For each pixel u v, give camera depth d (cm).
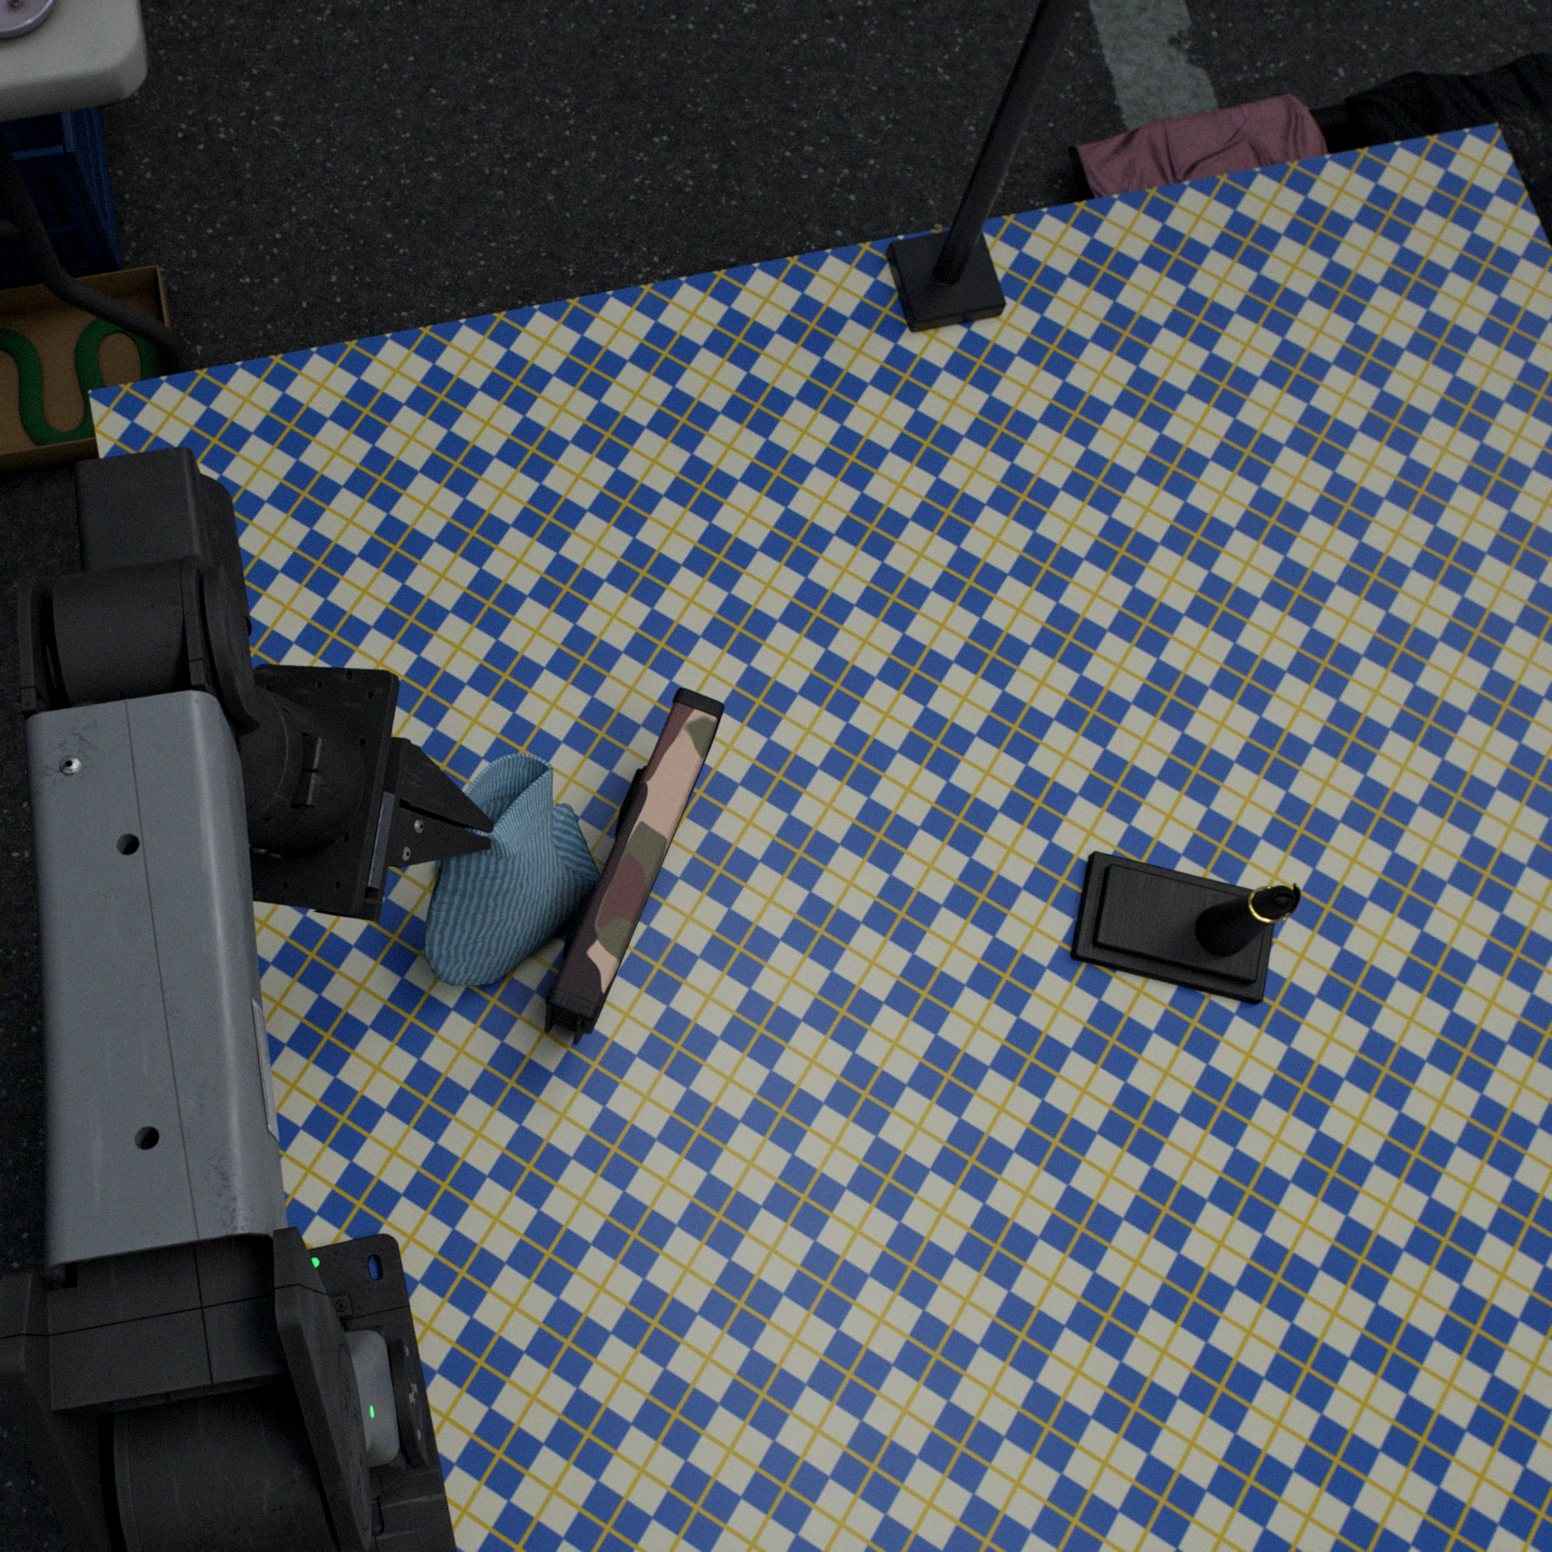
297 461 97.0
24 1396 39.9
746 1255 85.5
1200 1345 84.4
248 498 96.4
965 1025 88.6
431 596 94.9
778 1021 88.6
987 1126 87.2
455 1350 84.4
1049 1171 86.6
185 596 48.8
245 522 96.0
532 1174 86.6
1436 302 99.6
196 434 97.5
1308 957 89.5
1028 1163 86.7
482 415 97.8
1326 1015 88.7
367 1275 84.3
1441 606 94.6
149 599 48.9
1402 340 99.0
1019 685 93.5
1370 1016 88.7
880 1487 82.7
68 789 46.9
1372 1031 88.5
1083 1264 85.4
